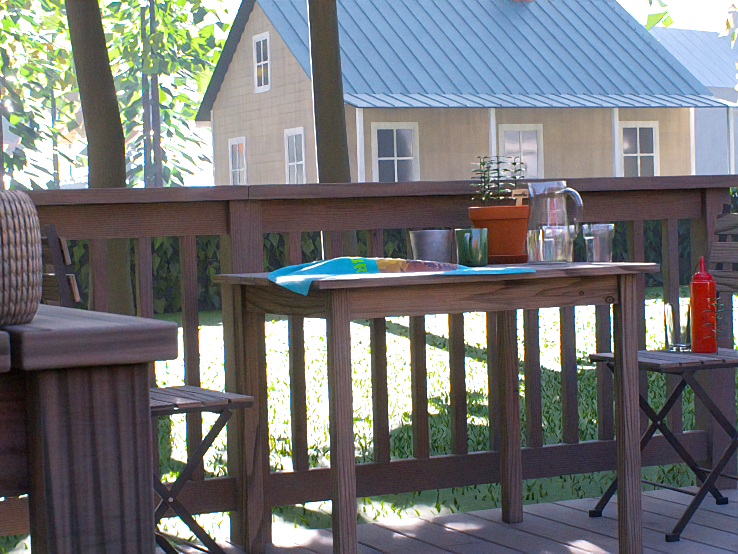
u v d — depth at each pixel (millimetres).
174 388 4040
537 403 4820
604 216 4901
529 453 4810
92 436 854
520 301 3959
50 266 4219
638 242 4954
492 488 5158
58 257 3537
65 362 836
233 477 4436
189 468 3702
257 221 4421
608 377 4919
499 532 4496
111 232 4282
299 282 3773
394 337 11886
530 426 4818
